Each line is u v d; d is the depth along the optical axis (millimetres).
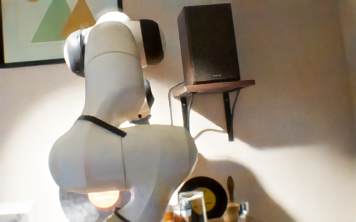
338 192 1991
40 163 1876
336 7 2097
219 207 1774
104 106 926
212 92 1924
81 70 1143
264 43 2036
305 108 2021
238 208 1829
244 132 1979
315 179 1987
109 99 935
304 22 2069
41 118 1899
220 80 1782
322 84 2043
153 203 865
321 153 2004
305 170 1987
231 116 1928
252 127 1985
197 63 1774
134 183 875
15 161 1867
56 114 1907
